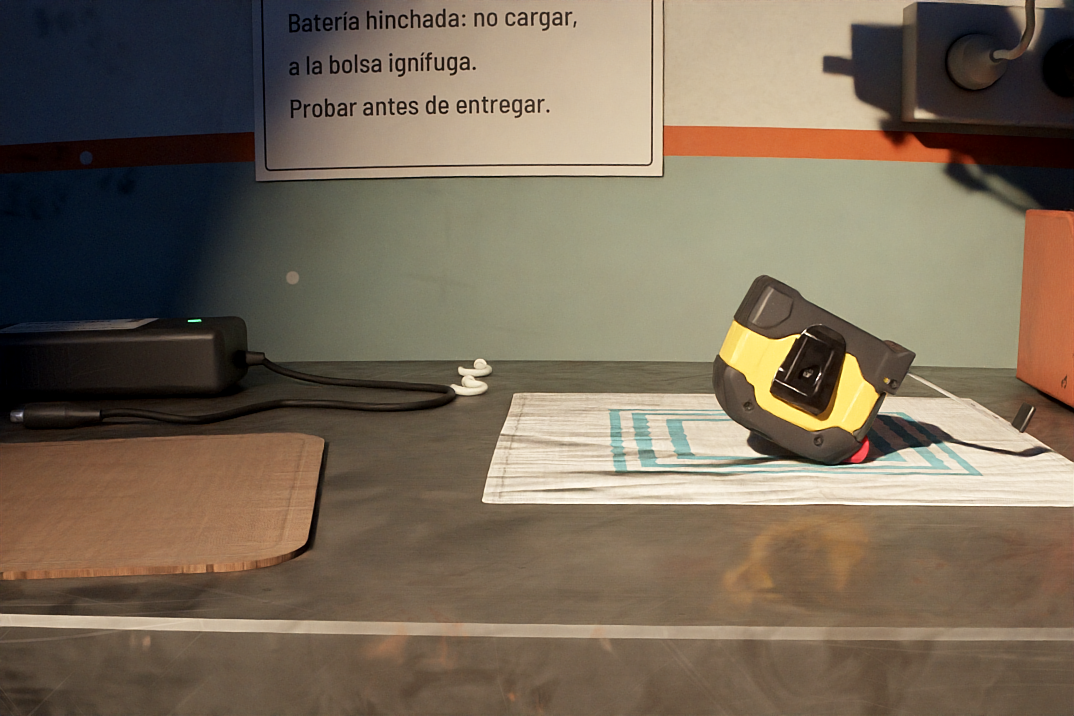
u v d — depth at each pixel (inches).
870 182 37.04
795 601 16.87
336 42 36.61
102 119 37.59
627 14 36.02
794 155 36.96
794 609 16.56
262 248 38.44
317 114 37.19
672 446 26.25
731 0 35.87
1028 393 33.41
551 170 37.32
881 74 36.19
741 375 23.67
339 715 16.41
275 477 23.37
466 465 24.77
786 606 16.68
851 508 21.55
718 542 19.58
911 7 34.58
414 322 38.82
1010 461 25.02
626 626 16.02
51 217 38.45
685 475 23.74
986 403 31.78
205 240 38.45
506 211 37.82
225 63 37.01
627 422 28.77
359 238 38.23
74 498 21.99
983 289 37.67
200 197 38.11
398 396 32.51
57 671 16.46
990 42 32.71
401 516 21.13
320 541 19.72
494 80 36.71
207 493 22.24
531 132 37.06
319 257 38.43
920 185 36.97
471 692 16.23
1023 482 23.28
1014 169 36.68
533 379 35.03
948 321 37.98
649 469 24.22
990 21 33.93
